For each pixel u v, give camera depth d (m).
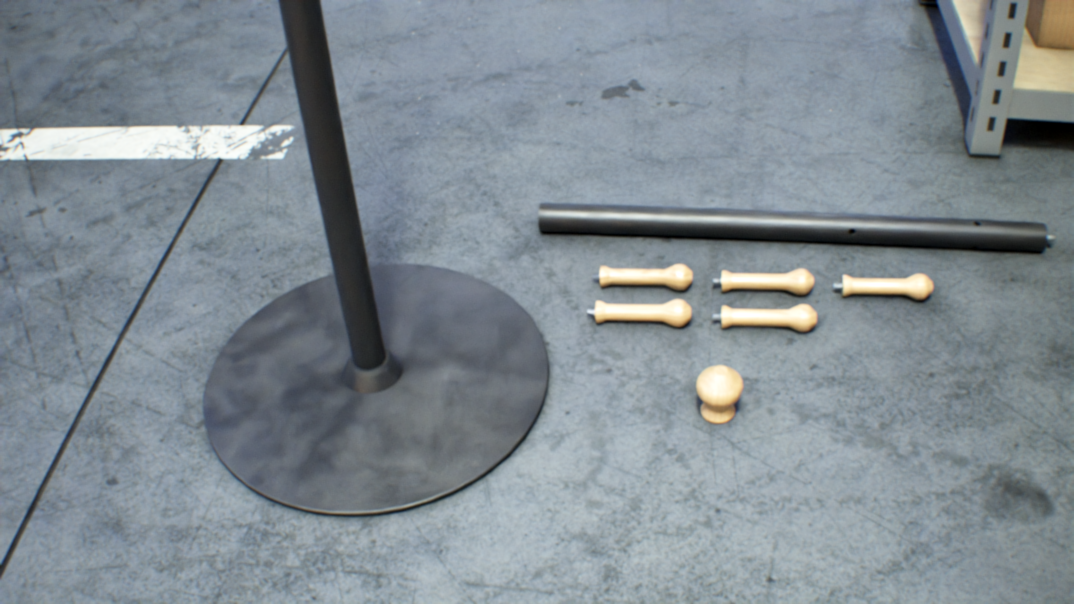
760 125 1.407
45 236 1.324
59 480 1.026
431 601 0.910
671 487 0.985
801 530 0.940
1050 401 1.027
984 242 1.185
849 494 0.965
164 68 1.624
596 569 0.925
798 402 1.051
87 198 1.379
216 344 1.159
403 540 0.958
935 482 0.967
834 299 1.156
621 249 1.236
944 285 1.162
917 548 0.915
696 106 1.448
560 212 1.243
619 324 1.147
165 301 1.216
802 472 0.987
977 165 1.322
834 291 1.165
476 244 1.257
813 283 1.176
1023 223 1.182
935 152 1.346
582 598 0.904
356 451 1.025
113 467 1.036
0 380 1.135
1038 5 1.317
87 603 0.918
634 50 1.567
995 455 0.984
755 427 1.031
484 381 1.084
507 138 1.414
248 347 1.140
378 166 1.385
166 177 1.401
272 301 1.194
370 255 1.254
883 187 1.297
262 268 1.249
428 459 1.015
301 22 0.838
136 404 1.098
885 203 1.273
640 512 0.967
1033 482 0.957
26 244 1.315
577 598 0.904
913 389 1.053
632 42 1.584
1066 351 1.076
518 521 0.967
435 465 1.009
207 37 1.688
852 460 0.993
